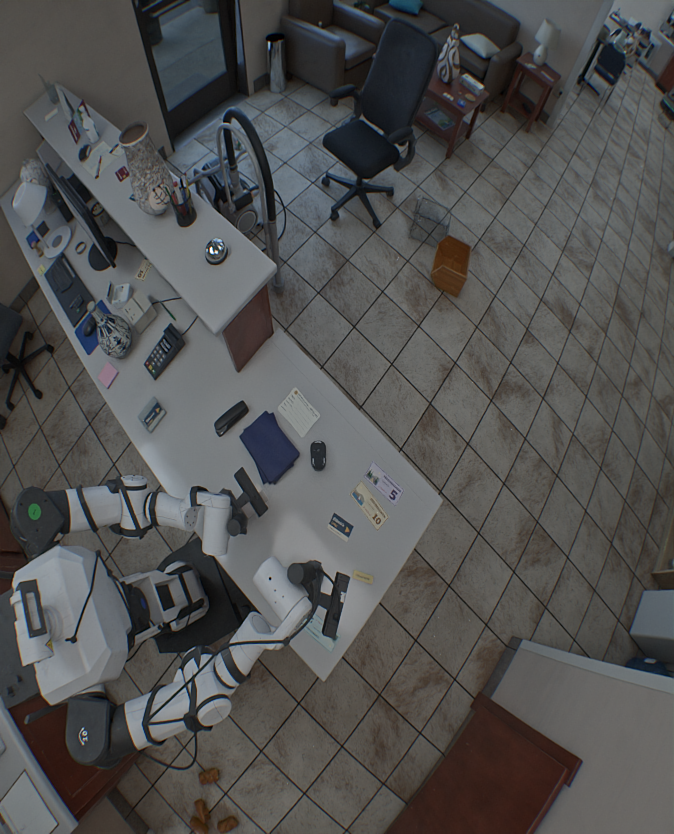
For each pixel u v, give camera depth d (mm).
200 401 1346
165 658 1739
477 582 1932
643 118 3878
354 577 1199
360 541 1239
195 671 641
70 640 542
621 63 2899
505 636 1849
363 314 2357
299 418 1344
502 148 3006
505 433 2185
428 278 2468
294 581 641
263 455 1259
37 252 1507
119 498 812
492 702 1584
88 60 1639
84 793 970
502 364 2318
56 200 1482
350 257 2480
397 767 1637
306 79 2912
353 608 1177
